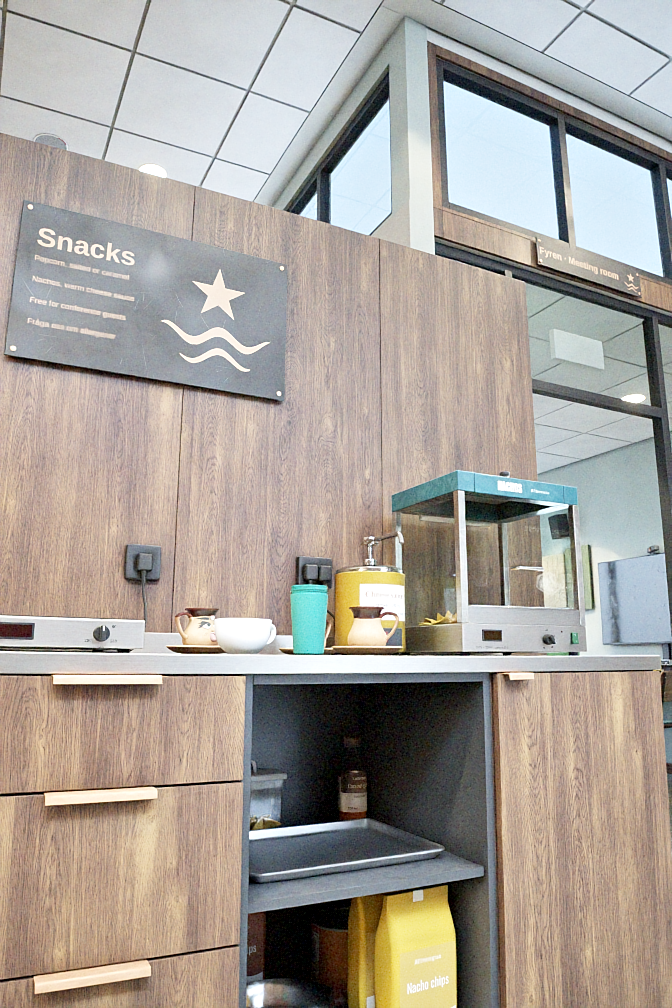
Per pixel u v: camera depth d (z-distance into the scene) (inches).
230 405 76.36
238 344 77.23
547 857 54.77
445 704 60.15
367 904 56.29
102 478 68.96
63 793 40.45
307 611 54.82
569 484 267.33
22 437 66.35
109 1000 39.71
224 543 73.23
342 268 86.20
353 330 85.21
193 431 73.97
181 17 130.30
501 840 53.37
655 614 224.35
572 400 134.72
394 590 68.85
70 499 67.27
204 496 73.21
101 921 40.36
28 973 38.21
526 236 133.20
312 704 71.11
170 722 44.23
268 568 74.85
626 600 235.20
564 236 140.54
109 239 72.90
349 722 72.51
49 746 40.94
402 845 59.51
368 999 54.19
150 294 73.79
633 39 133.94
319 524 78.43
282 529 76.37
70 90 147.66
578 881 55.67
